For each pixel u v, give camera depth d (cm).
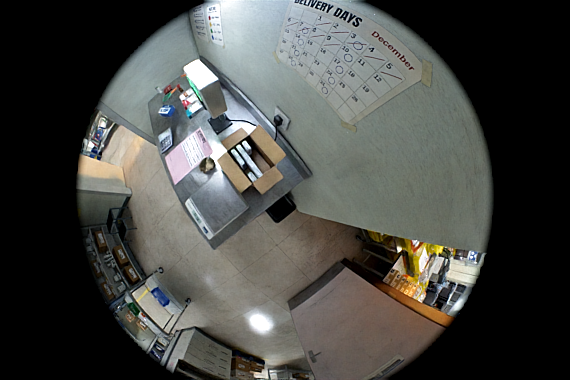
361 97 17.8
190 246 132.8
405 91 9.6
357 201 43.6
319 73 20.3
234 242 143.3
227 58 37.5
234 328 132.8
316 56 16.6
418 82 6.3
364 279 105.9
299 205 132.4
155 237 121.7
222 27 16.5
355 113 22.0
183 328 110.6
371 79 13.1
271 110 50.3
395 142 18.3
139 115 54.4
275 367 133.2
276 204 152.8
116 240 82.9
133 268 89.9
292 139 54.7
